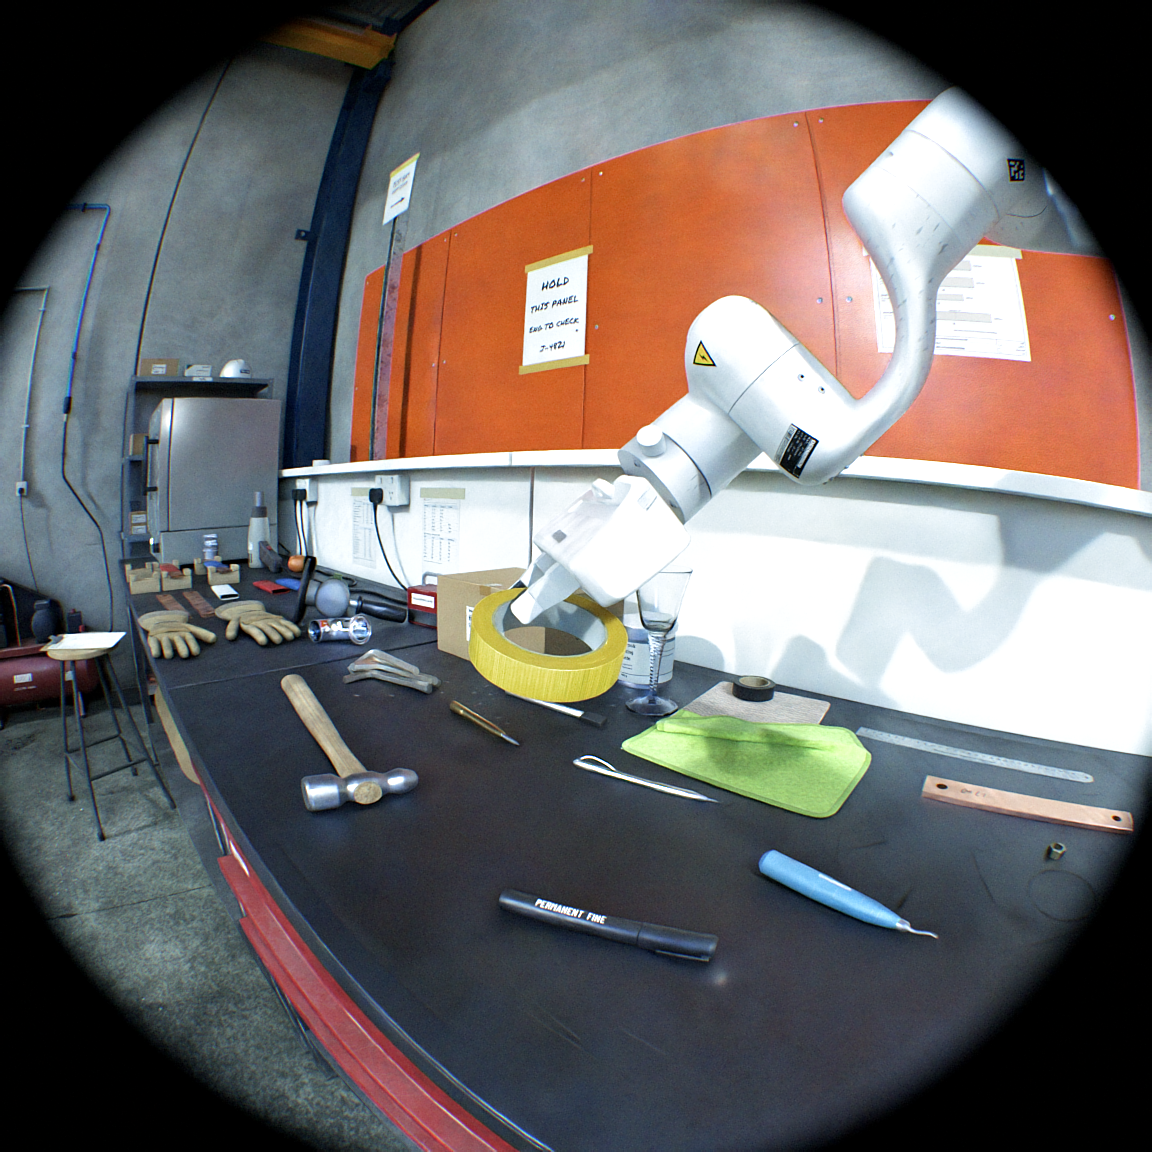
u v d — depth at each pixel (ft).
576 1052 0.662
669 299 3.628
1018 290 2.035
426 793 1.513
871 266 2.640
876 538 2.180
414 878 1.120
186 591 4.057
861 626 2.258
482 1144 0.850
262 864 1.067
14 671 5.767
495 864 1.207
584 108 5.587
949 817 1.273
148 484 5.758
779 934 0.936
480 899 1.072
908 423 2.683
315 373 10.062
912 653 2.099
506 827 1.373
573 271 4.164
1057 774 1.352
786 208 2.919
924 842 1.179
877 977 0.749
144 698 6.019
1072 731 1.557
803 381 1.050
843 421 1.035
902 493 2.078
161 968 2.824
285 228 9.493
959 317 2.341
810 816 1.399
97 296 6.732
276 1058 2.390
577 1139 0.475
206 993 2.776
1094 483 1.340
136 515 7.670
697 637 2.839
